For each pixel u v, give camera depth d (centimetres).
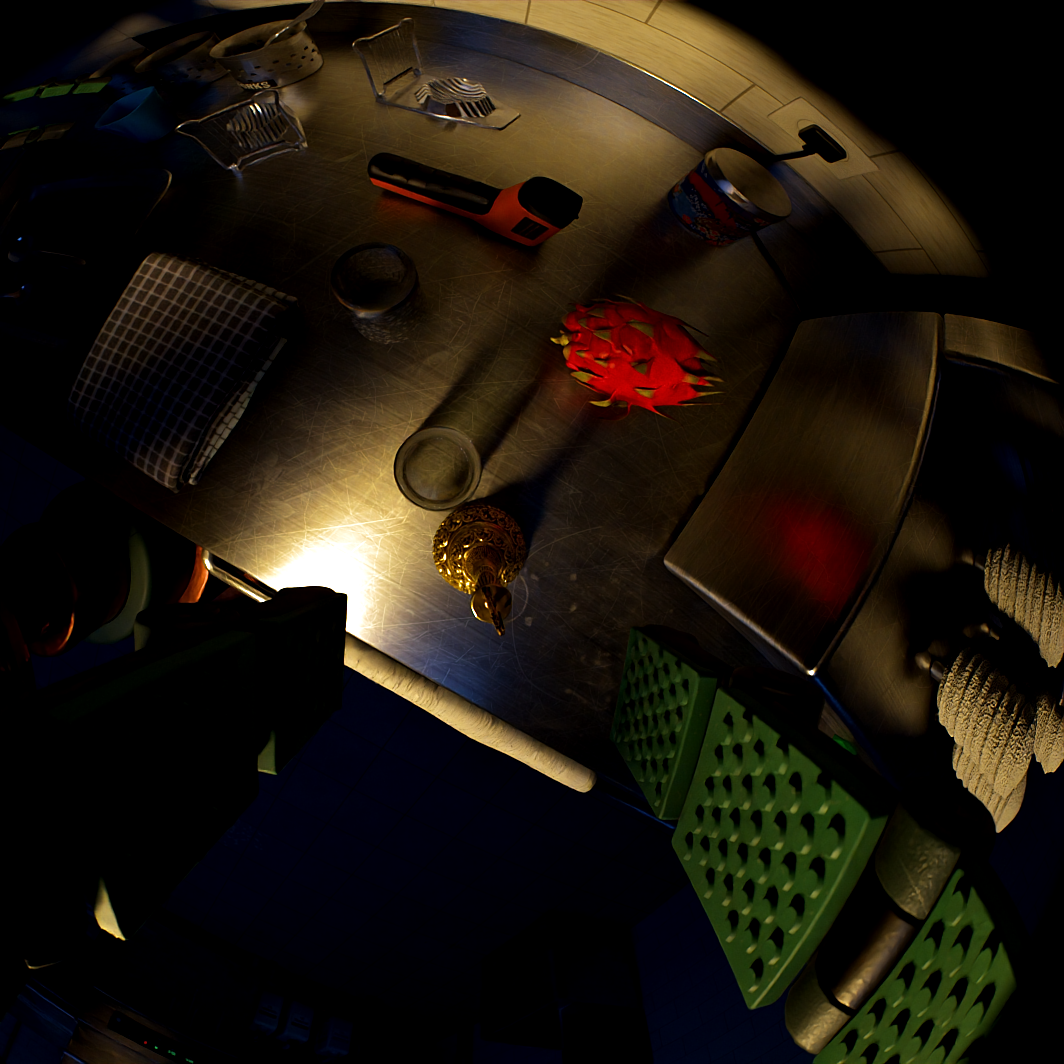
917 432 13.7
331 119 25.1
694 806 5.7
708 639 43.1
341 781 164.2
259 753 7.4
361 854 177.5
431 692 53.8
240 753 6.0
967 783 14.9
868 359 18.2
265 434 39.0
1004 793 7.6
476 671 46.0
